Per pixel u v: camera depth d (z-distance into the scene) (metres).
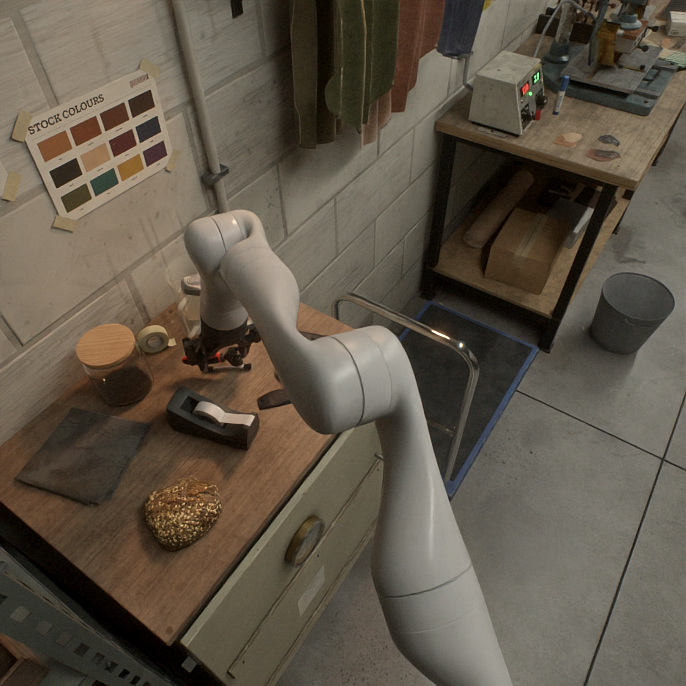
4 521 1.047
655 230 2.847
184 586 0.803
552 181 2.763
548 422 2.119
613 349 2.310
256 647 1.130
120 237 0.988
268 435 0.963
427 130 1.898
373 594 1.728
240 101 1.092
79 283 0.956
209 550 0.836
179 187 1.055
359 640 1.646
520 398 2.192
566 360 2.311
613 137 1.808
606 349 2.333
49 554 1.196
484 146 1.888
